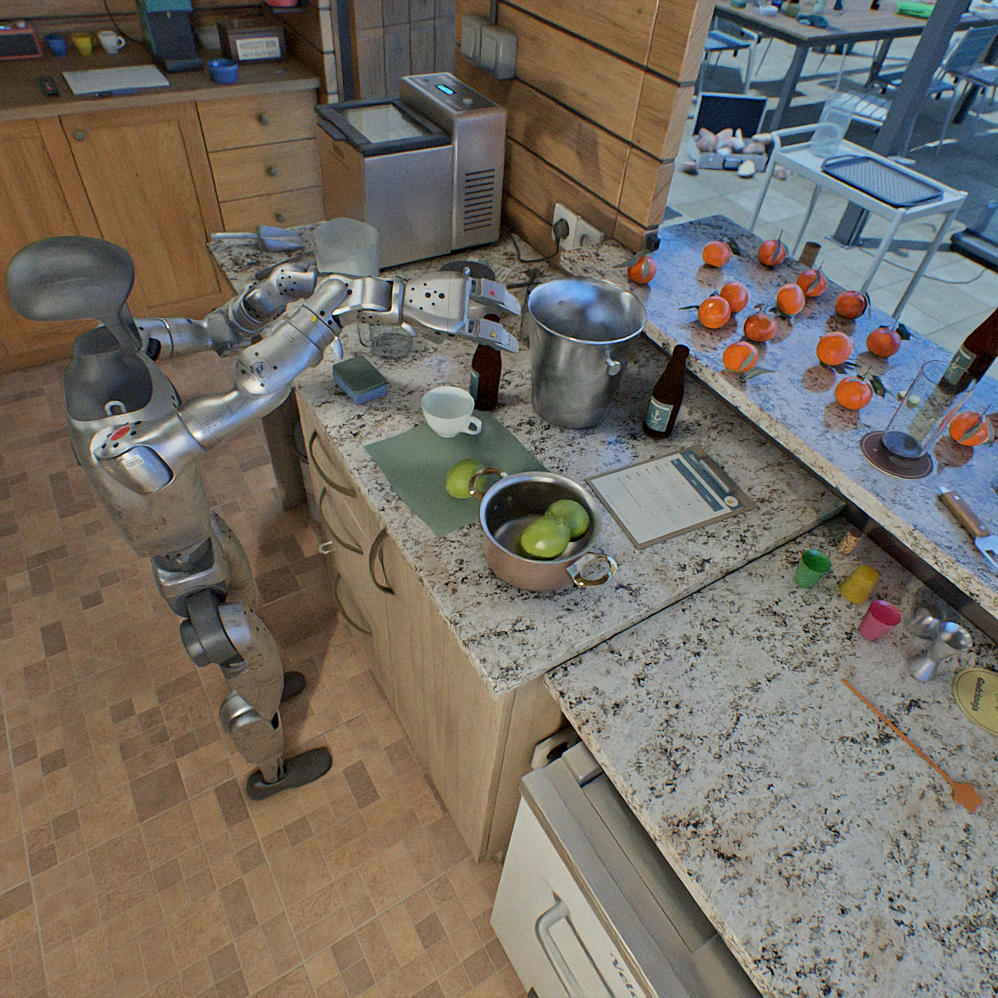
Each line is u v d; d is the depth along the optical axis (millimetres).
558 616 971
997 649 1019
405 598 1218
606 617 976
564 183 1516
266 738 1457
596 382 1156
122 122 2270
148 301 2703
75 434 880
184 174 2476
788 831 818
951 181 4758
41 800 1617
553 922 907
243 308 1087
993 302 3620
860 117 4190
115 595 2011
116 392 896
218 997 1390
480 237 1643
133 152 2349
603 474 1169
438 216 1545
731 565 1065
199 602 1178
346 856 1586
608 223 1440
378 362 1339
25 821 1584
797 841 811
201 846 1577
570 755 908
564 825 847
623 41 1238
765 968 721
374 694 1862
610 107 1321
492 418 1249
